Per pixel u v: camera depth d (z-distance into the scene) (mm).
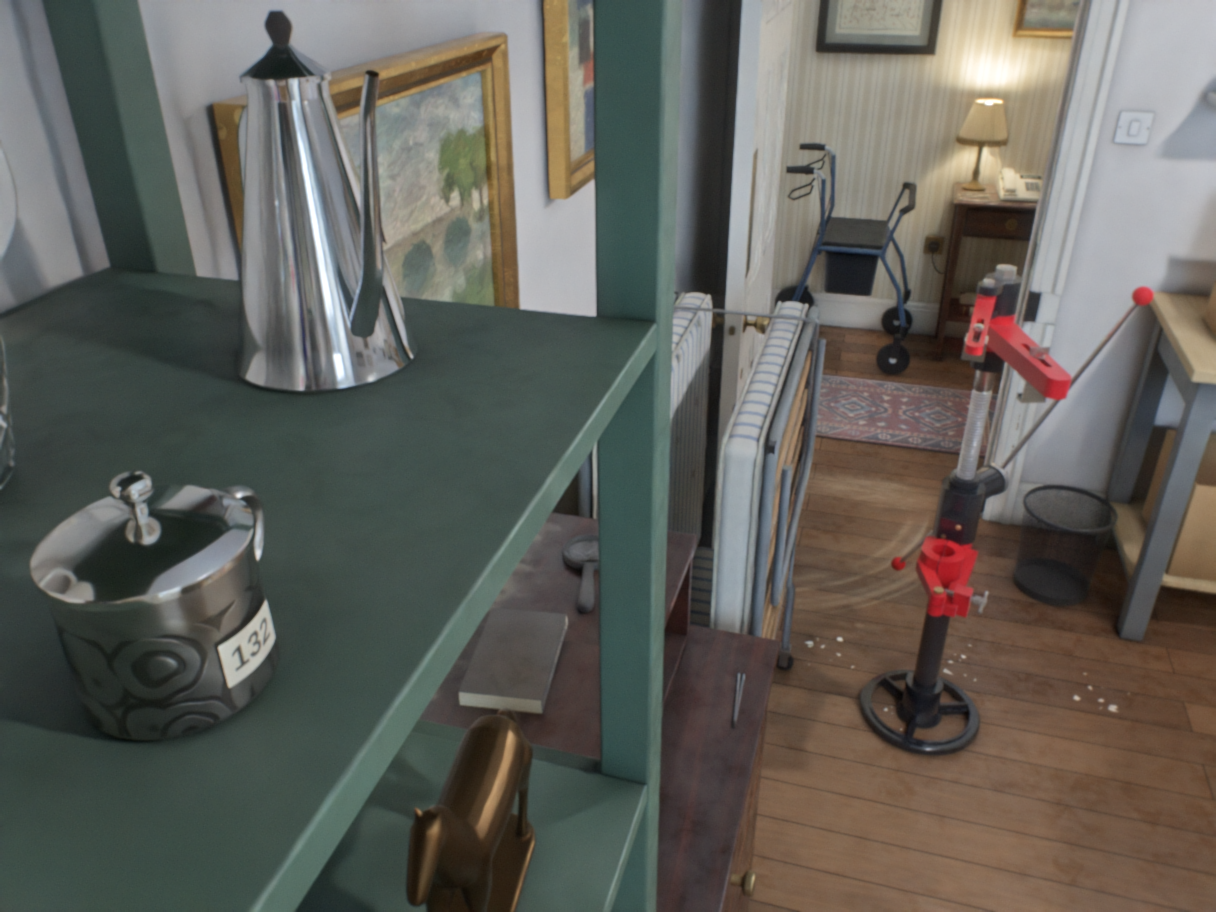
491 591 364
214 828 257
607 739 748
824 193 4187
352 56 986
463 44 1137
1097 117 2730
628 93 520
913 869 2161
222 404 481
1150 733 2514
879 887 2121
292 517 390
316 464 427
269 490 408
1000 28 4212
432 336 557
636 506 641
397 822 727
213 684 281
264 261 474
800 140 4660
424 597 344
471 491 407
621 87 519
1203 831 2245
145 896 239
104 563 262
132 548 266
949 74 4350
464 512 392
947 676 2706
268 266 474
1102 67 2678
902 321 4345
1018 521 3367
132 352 539
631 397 604
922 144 4515
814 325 2084
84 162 640
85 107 620
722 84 2916
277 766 276
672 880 1260
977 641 2835
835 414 4111
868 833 2246
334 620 333
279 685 305
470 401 482
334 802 267
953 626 2895
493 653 1231
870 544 3274
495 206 1319
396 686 304
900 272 4813
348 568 359
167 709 277
